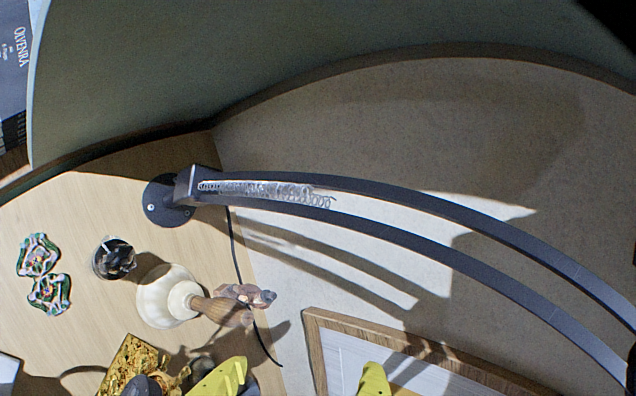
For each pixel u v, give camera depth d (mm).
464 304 203
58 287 228
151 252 289
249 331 436
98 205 222
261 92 200
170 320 315
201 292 298
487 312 188
